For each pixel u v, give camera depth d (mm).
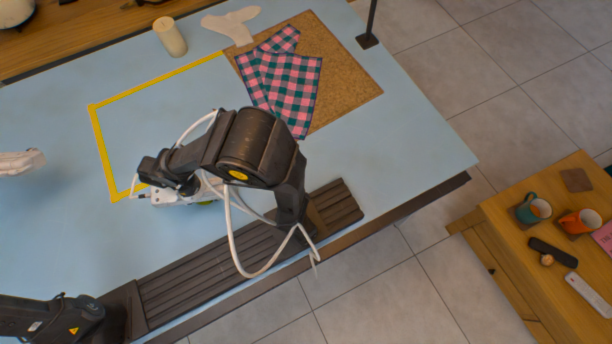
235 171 354
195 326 715
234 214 814
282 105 933
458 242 1581
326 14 1087
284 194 445
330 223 759
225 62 1020
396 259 1561
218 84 985
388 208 803
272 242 740
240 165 337
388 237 1606
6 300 455
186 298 699
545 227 1182
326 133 898
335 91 950
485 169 1731
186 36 1074
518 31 2117
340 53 1009
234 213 815
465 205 1655
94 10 1210
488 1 2241
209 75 1001
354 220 753
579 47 2041
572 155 1294
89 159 897
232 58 1019
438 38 2123
